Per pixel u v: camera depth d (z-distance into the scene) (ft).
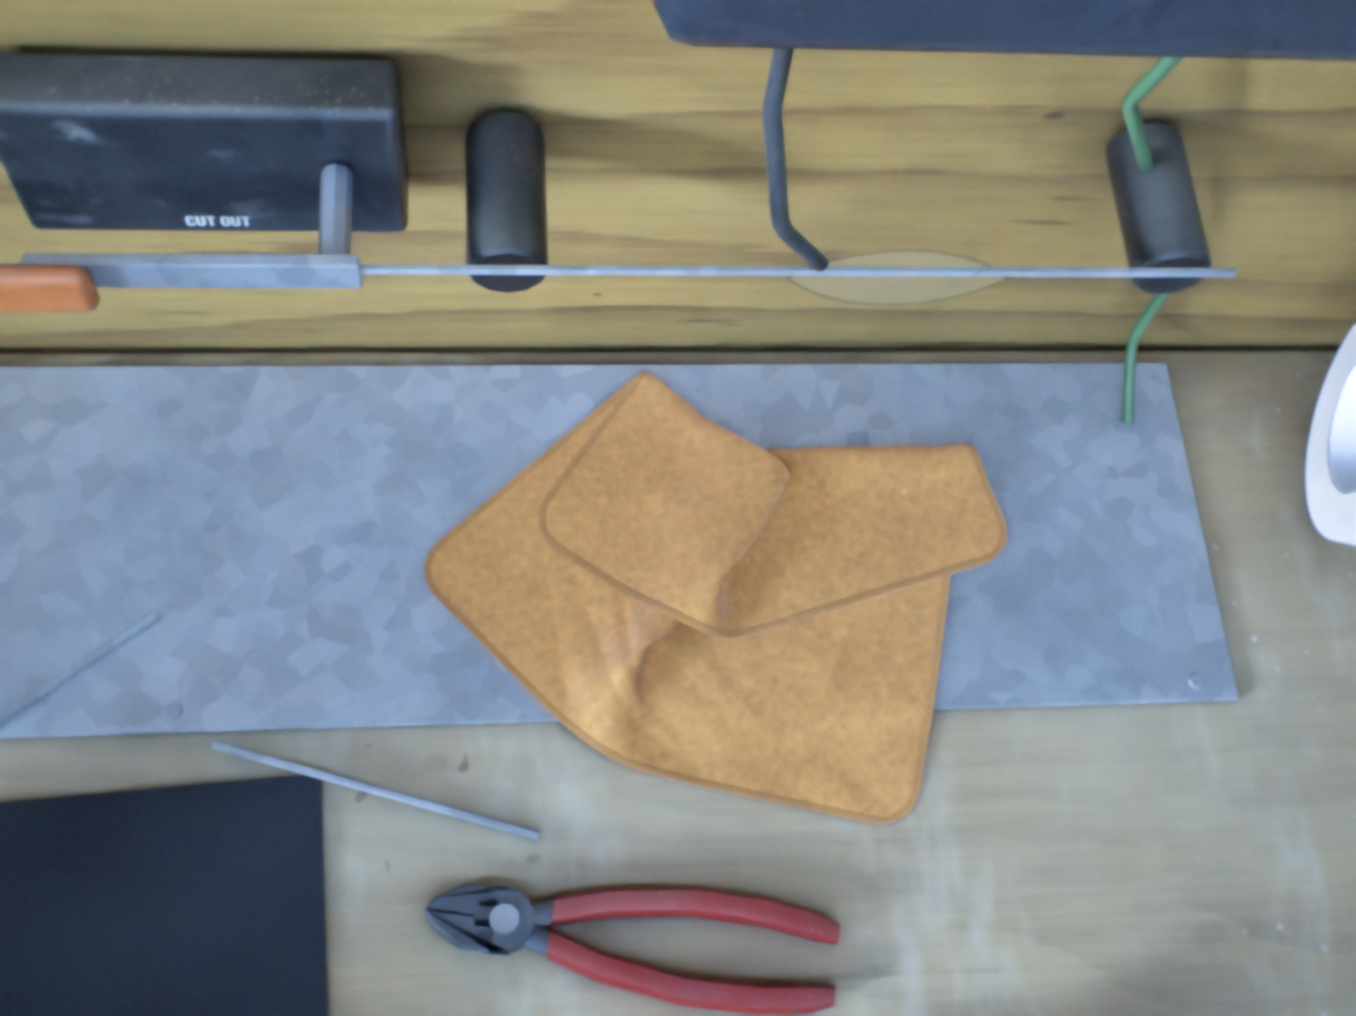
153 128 1.874
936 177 2.246
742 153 2.165
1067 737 2.421
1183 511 2.598
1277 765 2.438
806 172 2.215
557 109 2.052
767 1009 2.173
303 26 1.878
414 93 2.005
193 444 2.462
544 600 2.410
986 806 2.362
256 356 2.548
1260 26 1.480
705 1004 2.168
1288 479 2.656
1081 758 2.410
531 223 1.969
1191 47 1.502
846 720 2.384
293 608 2.367
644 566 2.440
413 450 2.497
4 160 1.915
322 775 2.257
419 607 2.389
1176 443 2.651
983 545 2.528
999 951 2.274
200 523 2.408
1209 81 2.082
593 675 2.352
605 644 2.378
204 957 2.148
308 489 2.450
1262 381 2.733
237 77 1.878
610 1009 2.184
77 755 2.252
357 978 2.166
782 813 2.325
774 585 2.457
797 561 2.478
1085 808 2.377
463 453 2.504
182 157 1.929
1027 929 2.291
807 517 2.512
